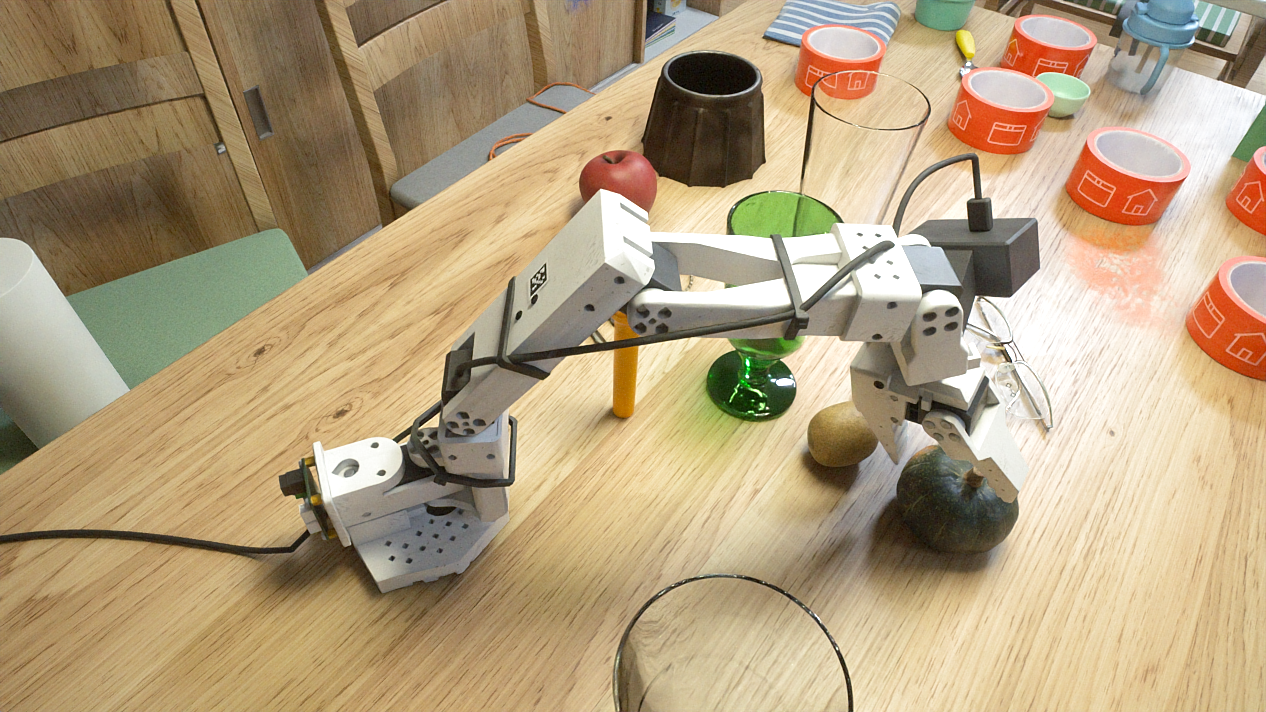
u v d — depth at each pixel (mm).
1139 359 614
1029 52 899
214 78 999
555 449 545
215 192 1363
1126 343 626
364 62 1124
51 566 475
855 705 429
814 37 895
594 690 432
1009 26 1030
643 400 576
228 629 451
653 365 600
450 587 473
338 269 669
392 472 441
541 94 1404
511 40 1788
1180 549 498
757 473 534
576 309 345
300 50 1348
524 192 750
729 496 521
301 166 1463
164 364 935
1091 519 513
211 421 555
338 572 478
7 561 476
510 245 695
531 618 460
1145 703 430
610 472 532
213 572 475
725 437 554
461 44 1646
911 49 975
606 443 549
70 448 536
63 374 766
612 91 885
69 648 440
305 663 439
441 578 477
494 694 430
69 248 1200
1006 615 466
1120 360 613
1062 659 448
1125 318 646
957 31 1015
